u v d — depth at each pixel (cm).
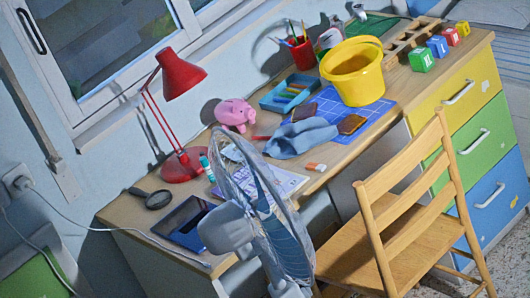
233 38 320.2
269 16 327.3
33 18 286.0
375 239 262.0
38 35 283.0
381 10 360.6
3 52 275.0
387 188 259.3
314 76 325.3
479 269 297.8
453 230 289.9
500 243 340.2
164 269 287.3
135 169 310.0
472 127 314.2
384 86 299.9
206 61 315.6
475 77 310.4
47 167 290.9
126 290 316.8
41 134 284.1
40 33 287.6
